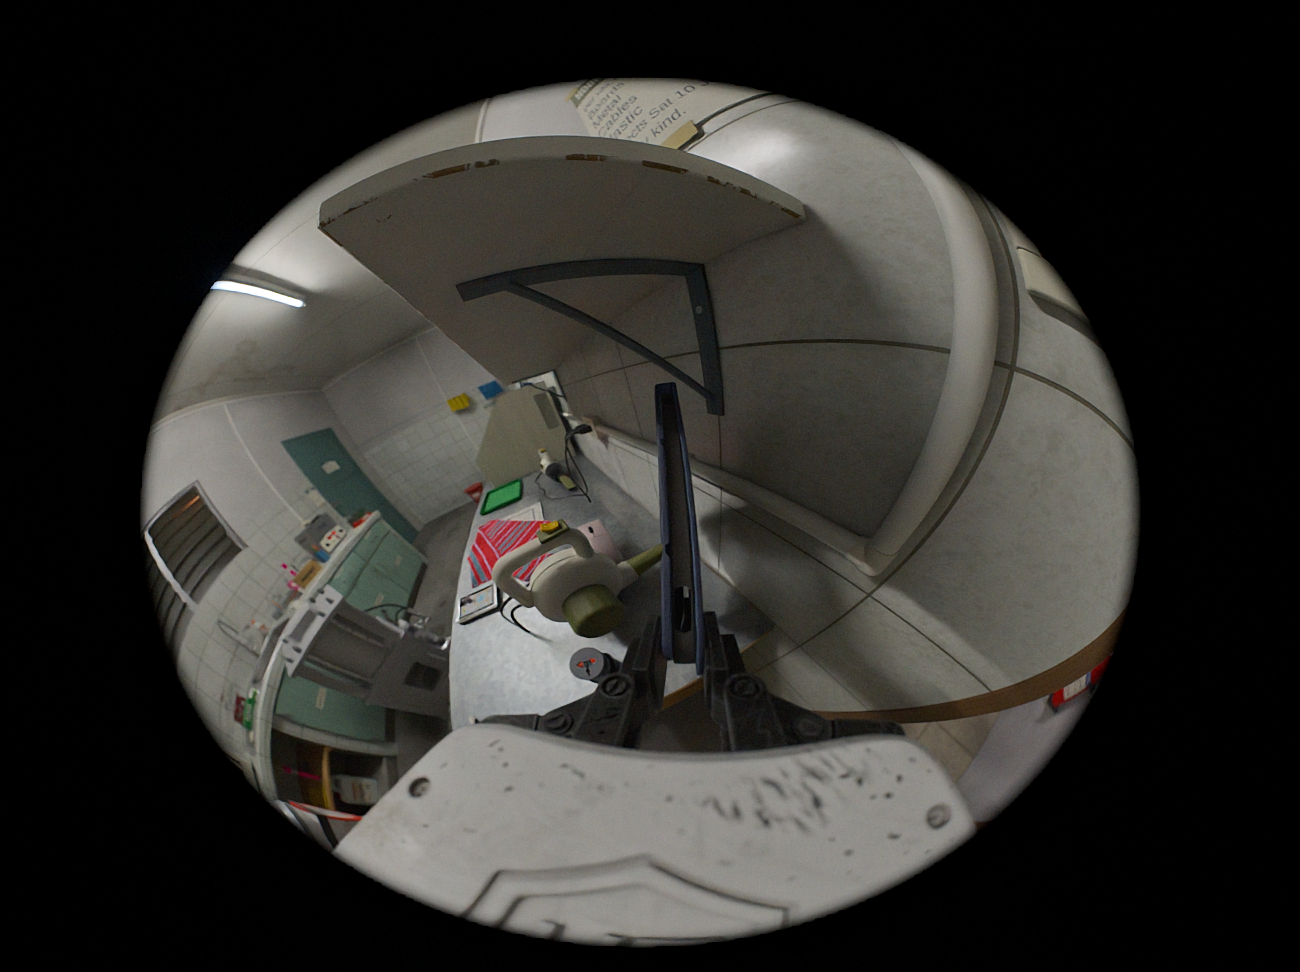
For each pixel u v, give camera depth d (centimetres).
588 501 73.6
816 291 7.1
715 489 28.6
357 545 110.7
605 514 65.3
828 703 23.3
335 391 131.8
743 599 35.5
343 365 116.1
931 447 6.2
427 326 154.7
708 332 14.9
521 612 41.9
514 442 98.8
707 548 40.2
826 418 11.8
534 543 27.0
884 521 10.3
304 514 93.9
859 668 16.4
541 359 43.0
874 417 9.1
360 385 148.8
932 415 6.1
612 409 45.5
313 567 71.9
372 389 160.6
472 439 262.2
